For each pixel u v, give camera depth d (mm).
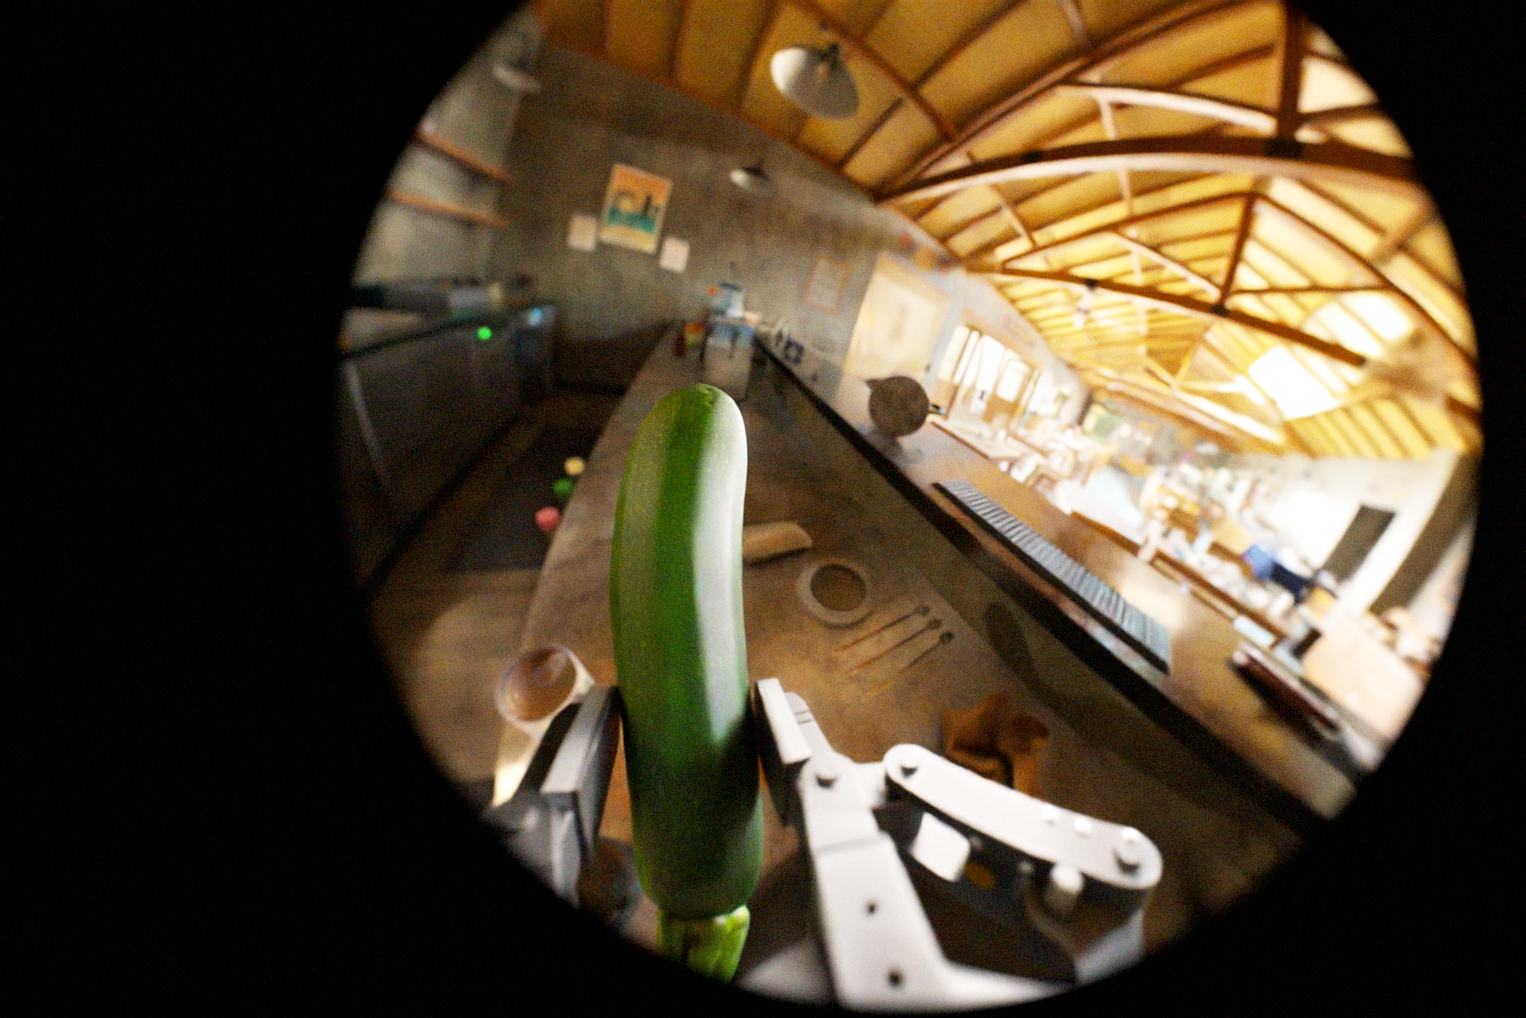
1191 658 229
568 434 1392
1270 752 100
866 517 655
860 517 647
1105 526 1348
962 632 425
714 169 1816
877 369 4123
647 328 2114
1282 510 3638
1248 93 807
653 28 766
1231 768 108
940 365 5034
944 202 2940
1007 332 5917
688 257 2075
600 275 1644
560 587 214
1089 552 439
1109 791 194
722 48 1082
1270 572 2537
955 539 403
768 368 1413
